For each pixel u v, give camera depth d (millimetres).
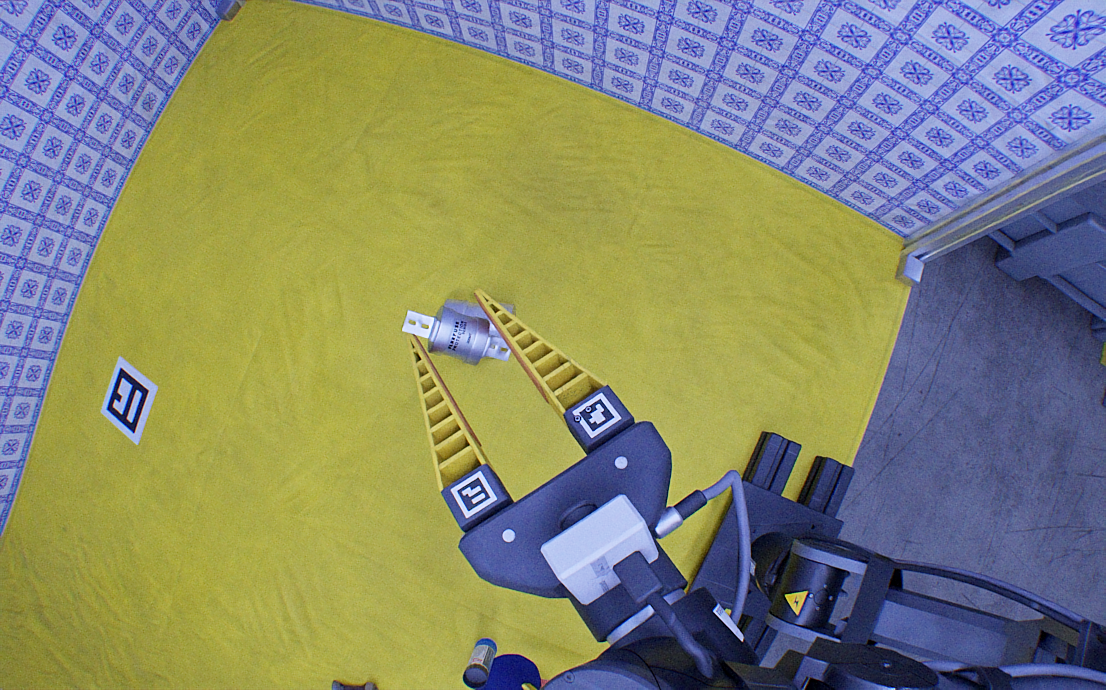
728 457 667
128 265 718
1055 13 274
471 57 734
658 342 684
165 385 695
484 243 703
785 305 685
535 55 697
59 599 662
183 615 658
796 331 681
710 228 698
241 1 751
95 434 690
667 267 694
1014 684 182
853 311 682
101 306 712
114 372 700
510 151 716
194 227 719
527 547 259
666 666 176
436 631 652
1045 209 1177
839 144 581
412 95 730
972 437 1486
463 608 655
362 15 747
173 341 702
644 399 677
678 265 694
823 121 558
